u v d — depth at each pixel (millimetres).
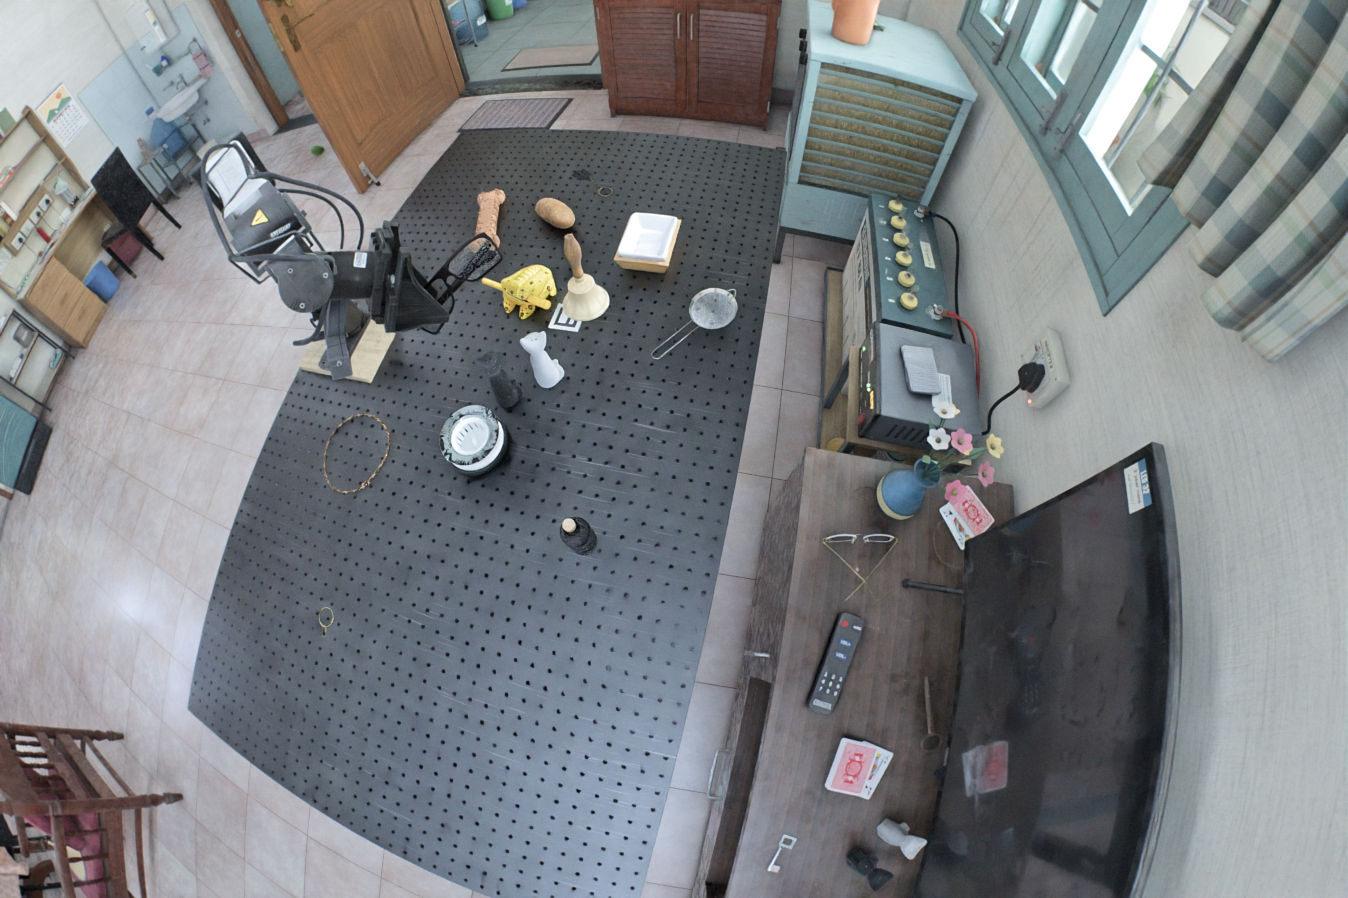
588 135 1047
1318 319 167
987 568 645
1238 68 165
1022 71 771
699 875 901
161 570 1311
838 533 814
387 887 938
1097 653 365
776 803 642
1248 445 297
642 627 622
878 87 1033
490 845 502
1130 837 216
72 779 534
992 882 364
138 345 1831
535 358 709
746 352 781
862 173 1318
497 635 618
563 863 493
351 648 604
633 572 651
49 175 1188
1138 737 265
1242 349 307
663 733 567
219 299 1883
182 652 1187
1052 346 722
